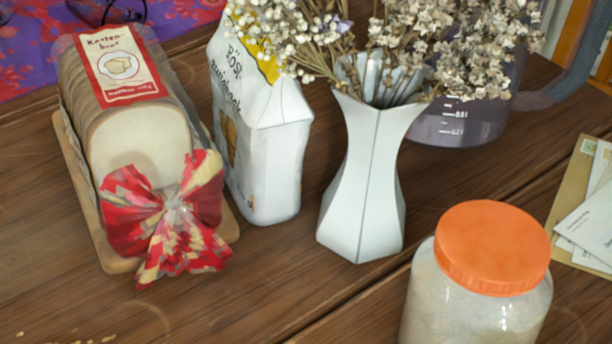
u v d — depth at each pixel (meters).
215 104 0.933
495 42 0.735
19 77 1.090
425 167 1.011
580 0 1.408
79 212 0.924
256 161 0.855
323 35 0.668
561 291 0.882
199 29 1.195
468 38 0.715
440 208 0.962
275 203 0.904
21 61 1.115
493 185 0.995
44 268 0.864
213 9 1.233
